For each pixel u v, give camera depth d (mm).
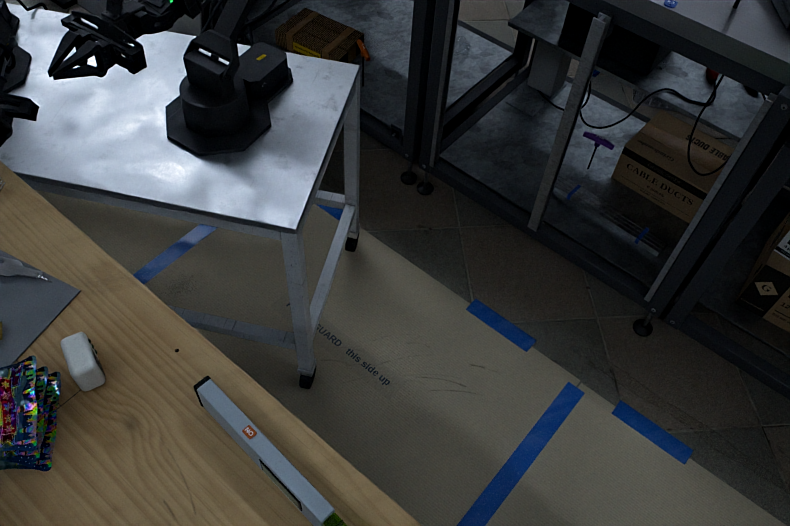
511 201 1984
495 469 1675
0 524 847
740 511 1631
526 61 2385
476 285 1987
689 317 1777
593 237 1909
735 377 1838
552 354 1864
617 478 1670
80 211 2104
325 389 1786
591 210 1948
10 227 1109
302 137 1407
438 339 1879
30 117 1154
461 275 2006
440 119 1936
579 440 1723
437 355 1850
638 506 1632
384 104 2198
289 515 861
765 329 1753
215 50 1311
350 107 1604
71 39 1054
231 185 1328
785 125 1281
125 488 875
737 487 1667
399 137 2086
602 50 1853
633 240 1902
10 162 1348
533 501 1633
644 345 1887
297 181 1338
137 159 1361
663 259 1871
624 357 1864
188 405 942
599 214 1936
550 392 1796
